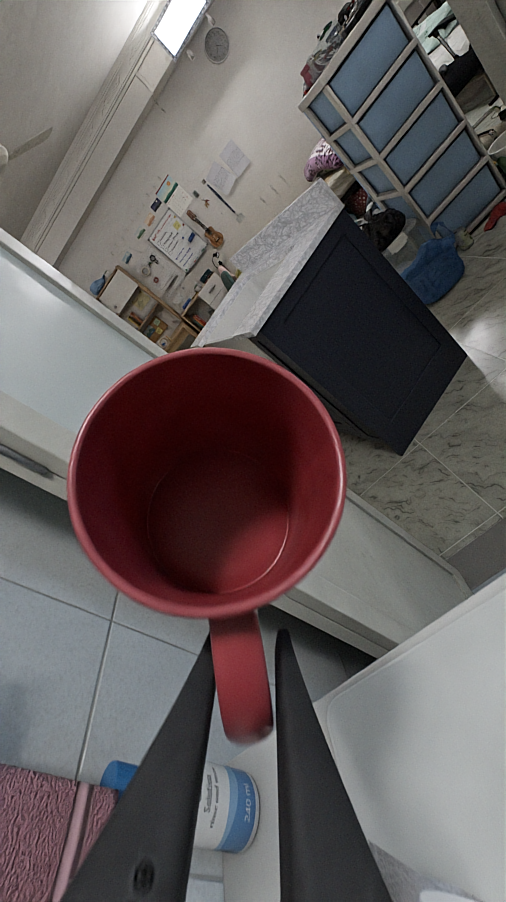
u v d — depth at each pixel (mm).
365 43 1656
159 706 418
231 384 137
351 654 772
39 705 344
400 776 274
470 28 582
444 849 236
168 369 123
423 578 870
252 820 336
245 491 197
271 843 322
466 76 2198
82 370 496
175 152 4089
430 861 238
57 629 405
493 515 1147
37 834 239
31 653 371
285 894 68
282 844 76
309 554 99
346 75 1701
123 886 62
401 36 1659
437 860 236
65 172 3822
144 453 161
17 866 225
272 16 3663
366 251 1345
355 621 521
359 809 283
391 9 1625
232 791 338
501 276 1703
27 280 561
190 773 80
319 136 4148
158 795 75
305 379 1450
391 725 297
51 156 3468
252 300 1984
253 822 336
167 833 69
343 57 1659
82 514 102
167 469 200
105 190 4188
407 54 1679
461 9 570
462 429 1408
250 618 103
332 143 2077
